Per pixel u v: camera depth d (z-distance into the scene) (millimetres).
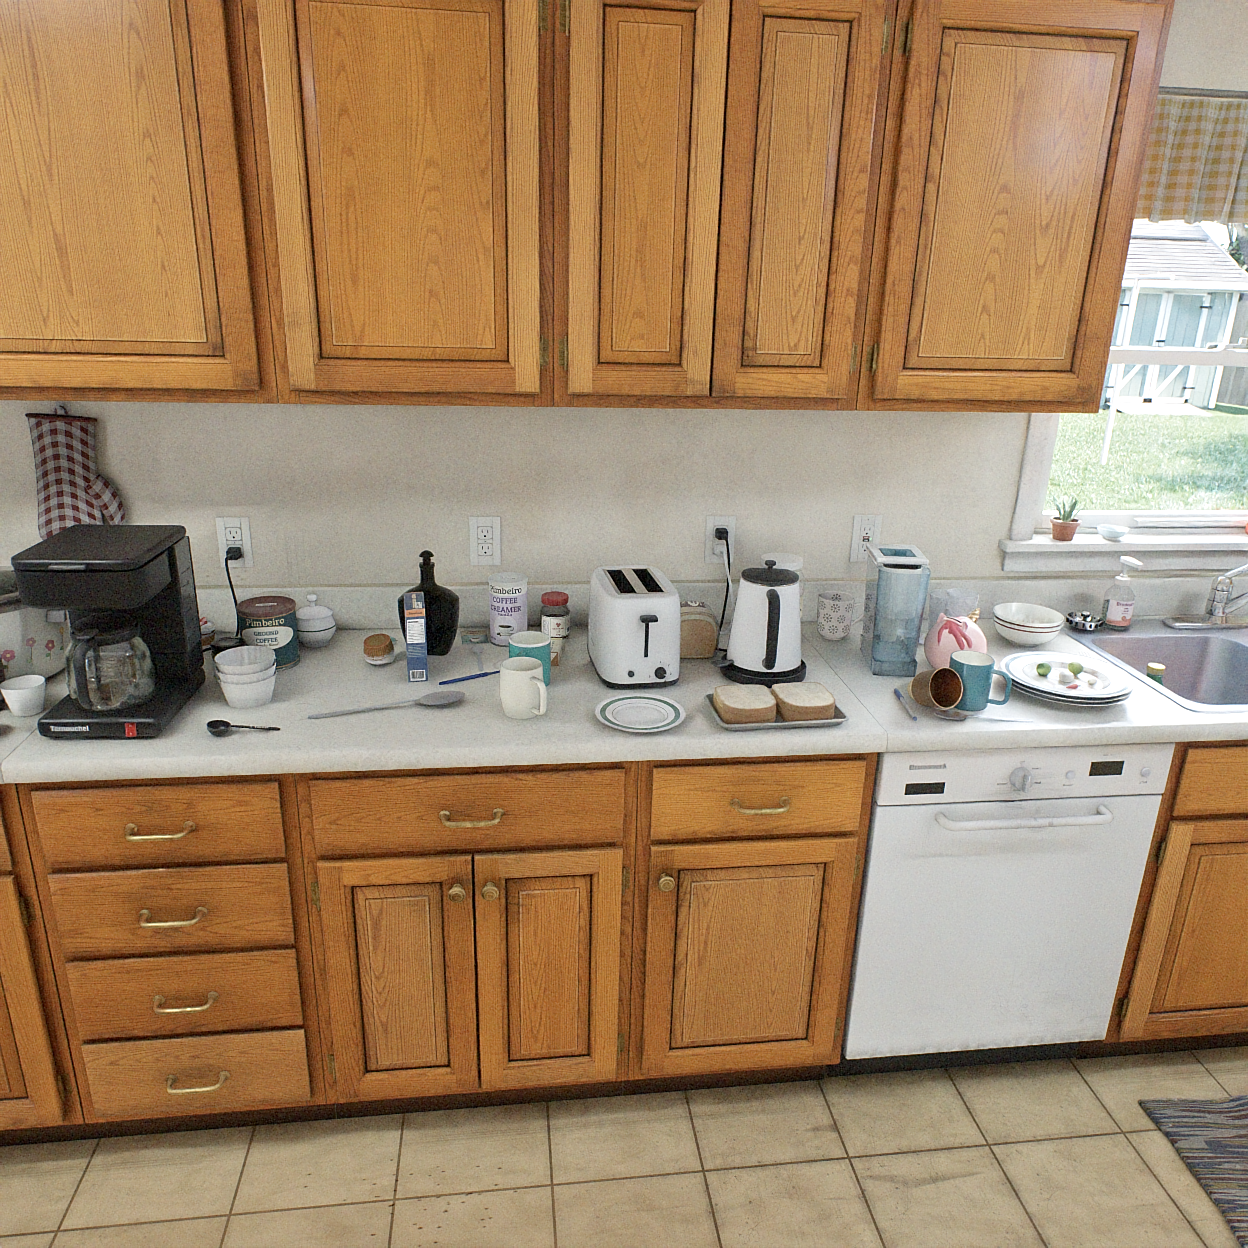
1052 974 2073
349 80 1619
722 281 1802
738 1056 2029
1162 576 2491
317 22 1586
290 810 1733
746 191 1755
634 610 1907
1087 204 1842
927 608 2418
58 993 1798
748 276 1816
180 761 1640
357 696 1895
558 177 1726
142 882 1721
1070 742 1856
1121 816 1957
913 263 1838
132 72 1576
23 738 1689
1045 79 1759
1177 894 2038
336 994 1851
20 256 1643
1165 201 2129
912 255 1831
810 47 1692
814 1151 2019
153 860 1714
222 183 1644
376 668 2032
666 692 1955
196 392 1767
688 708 1885
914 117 1750
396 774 1737
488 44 1628
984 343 1905
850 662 2140
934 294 1861
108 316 1690
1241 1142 2064
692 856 1851
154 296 1689
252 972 1811
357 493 2164
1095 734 1857
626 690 1959
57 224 1634
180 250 1671
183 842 1705
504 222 1731
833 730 1808
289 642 2004
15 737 1692
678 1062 2013
